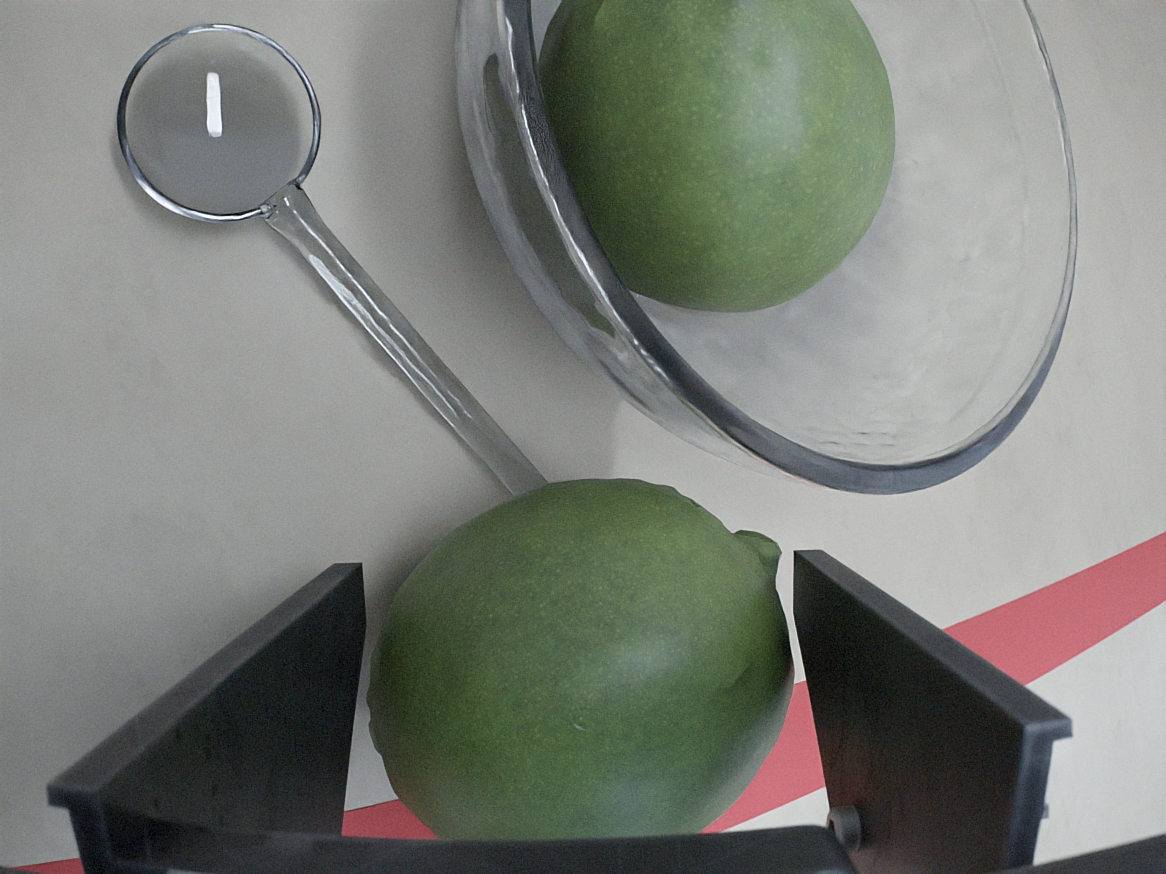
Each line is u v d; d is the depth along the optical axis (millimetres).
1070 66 282
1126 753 307
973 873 63
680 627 106
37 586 120
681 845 55
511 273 164
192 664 134
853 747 98
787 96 107
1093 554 280
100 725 125
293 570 143
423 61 154
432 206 156
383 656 121
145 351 130
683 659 105
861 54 111
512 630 107
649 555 112
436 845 55
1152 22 336
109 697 126
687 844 55
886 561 218
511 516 123
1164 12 347
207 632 135
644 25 107
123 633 128
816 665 116
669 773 105
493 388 162
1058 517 265
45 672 120
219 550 137
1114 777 302
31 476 120
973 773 65
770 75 106
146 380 130
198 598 135
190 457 134
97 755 54
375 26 149
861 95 112
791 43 105
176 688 70
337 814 104
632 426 178
